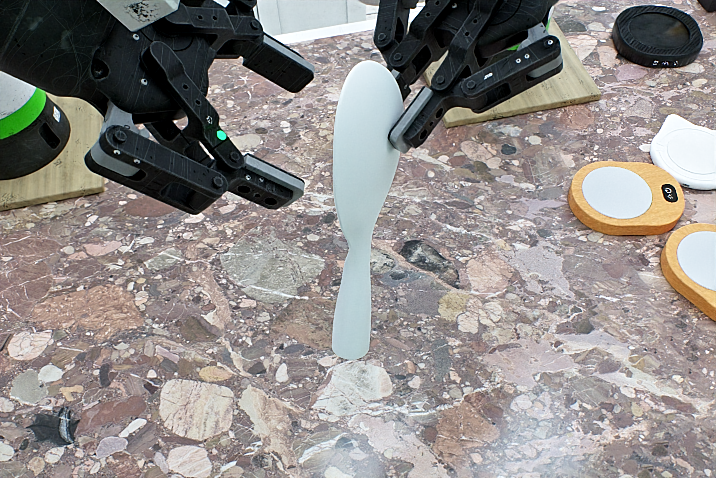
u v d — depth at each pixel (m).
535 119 1.019
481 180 0.952
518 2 0.397
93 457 0.735
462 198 0.934
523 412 0.753
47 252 0.897
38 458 0.736
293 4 1.928
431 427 0.746
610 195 0.900
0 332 0.828
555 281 0.852
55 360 0.804
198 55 0.341
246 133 1.017
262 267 0.875
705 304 0.809
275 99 1.059
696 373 0.775
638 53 1.070
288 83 0.403
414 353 0.799
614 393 0.764
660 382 0.770
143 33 0.323
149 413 0.763
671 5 1.173
